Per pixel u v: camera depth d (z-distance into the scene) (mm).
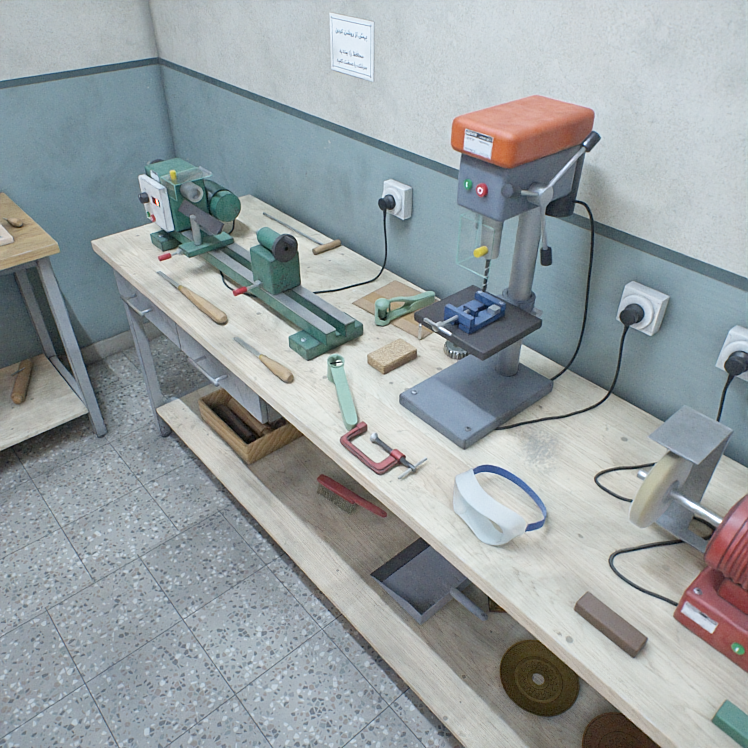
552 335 1587
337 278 1909
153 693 1790
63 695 1784
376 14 1604
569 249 1448
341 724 1728
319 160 2027
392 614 1808
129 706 1762
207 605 2006
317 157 2029
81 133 2512
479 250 1167
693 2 1067
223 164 2512
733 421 1313
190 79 2442
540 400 1470
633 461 1319
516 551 1141
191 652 1885
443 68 1513
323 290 1853
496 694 1633
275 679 1823
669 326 1336
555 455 1331
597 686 975
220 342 1645
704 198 1180
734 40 1044
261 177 2334
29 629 1939
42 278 2148
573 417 1425
